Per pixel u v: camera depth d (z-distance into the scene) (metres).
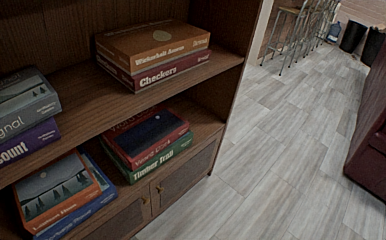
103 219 0.640
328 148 1.623
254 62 2.497
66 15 0.508
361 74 3.078
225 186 1.271
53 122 0.361
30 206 0.474
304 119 1.875
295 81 2.412
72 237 0.557
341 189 1.321
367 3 3.424
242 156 1.464
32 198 0.491
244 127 1.689
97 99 0.498
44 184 0.531
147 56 0.509
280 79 2.386
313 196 1.266
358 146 1.269
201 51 0.661
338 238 1.048
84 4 0.530
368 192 1.313
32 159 0.346
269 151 1.527
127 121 0.765
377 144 1.124
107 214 0.642
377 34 3.090
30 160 0.343
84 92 0.513
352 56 3.715
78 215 0.547
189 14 0.866
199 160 1.003
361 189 1.331
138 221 0.861
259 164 1.427
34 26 0.456
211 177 1.308
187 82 0.598
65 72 0.572
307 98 2.163
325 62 3.115
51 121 0.361
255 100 1.990
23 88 0.354
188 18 0.881
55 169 0.574
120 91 0.532
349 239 1.043
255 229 1.079
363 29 3.424
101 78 0.567
